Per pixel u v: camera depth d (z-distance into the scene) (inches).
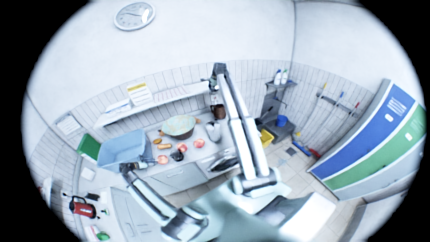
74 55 9.29
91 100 22.50
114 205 17.11
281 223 6.92
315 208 6.81
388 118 12.09
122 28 13.07
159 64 28.88
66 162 16.81
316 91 50.00
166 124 38.83
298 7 22.09
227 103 17.71
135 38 18.61
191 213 10.29
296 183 51.14
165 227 7.92
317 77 45.13
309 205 7.33
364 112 28.98
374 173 16.13
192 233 7.60
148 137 40.31
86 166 25.28
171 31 22.25
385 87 11.48
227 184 19.44
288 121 78.76
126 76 25.69
